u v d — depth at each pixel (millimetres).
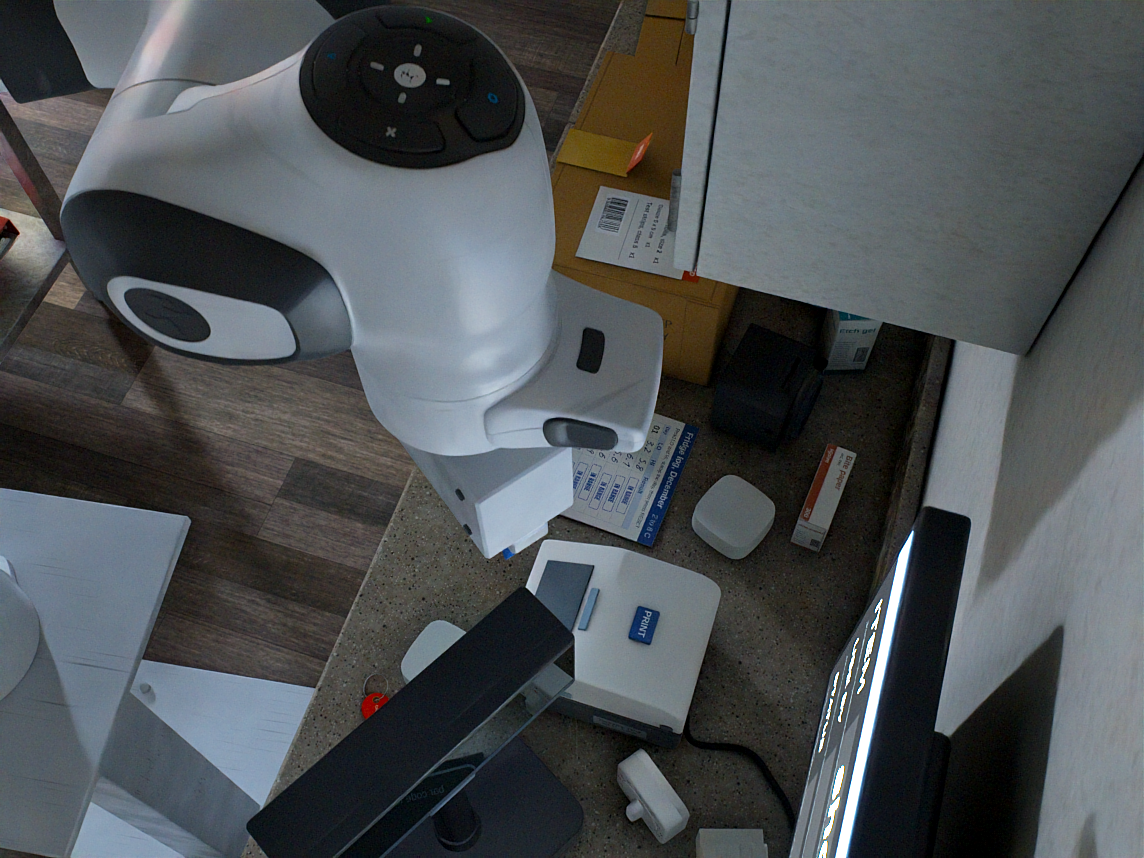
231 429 2319
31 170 2141
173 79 415
